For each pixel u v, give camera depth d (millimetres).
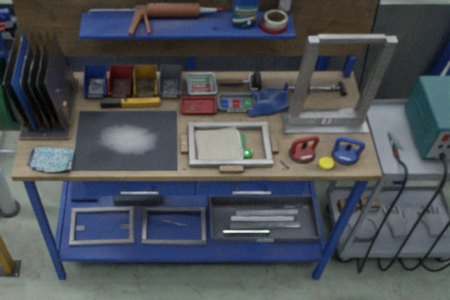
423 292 2884
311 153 2165
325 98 2373
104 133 2256
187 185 2225
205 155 2188
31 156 2185
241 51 2353
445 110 2213
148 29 2091
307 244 2785
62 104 2221
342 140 2115
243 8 2042
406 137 2411
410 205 3013
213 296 2875
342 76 2452
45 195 3254
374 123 2460
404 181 2257
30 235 3095
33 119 2222
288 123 2271
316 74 2460
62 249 2774
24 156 2193
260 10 2183
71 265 2984
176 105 2353
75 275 2949
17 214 3177
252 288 2901
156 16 2141
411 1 4324
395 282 2918
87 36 2105
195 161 2140
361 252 2808
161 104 2356
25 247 3050
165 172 2143
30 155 2189
